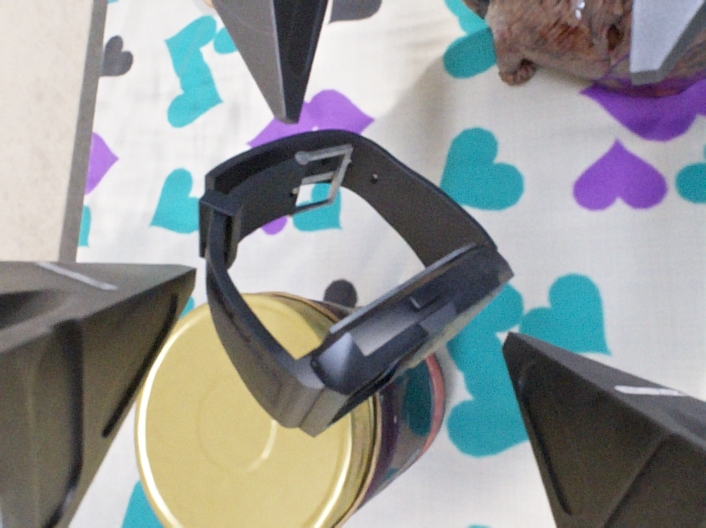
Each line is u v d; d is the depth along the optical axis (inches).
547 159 9.60
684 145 8.77
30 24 15.14
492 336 9.38
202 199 3.65
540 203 9.50
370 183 4.87
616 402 2.73
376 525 9.55
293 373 3.00
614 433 2.70
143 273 3.29
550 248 9.28
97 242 13.67
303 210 4.84
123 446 12.10
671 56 3.06
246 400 5.43
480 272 3.61
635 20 3.05
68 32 16.33
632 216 8.87
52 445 2.13
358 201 10.94
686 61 7.49
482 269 3.64
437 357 9.69
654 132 8.99
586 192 9.23
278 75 4.84
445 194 4.35
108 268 3.20
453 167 10.27
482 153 10.09
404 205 4.72
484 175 10.00
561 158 9.50
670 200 8.70
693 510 2.16
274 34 4.74
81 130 16.68
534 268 9.32
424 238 4.75
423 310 3.25
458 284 3.46
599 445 2.80
